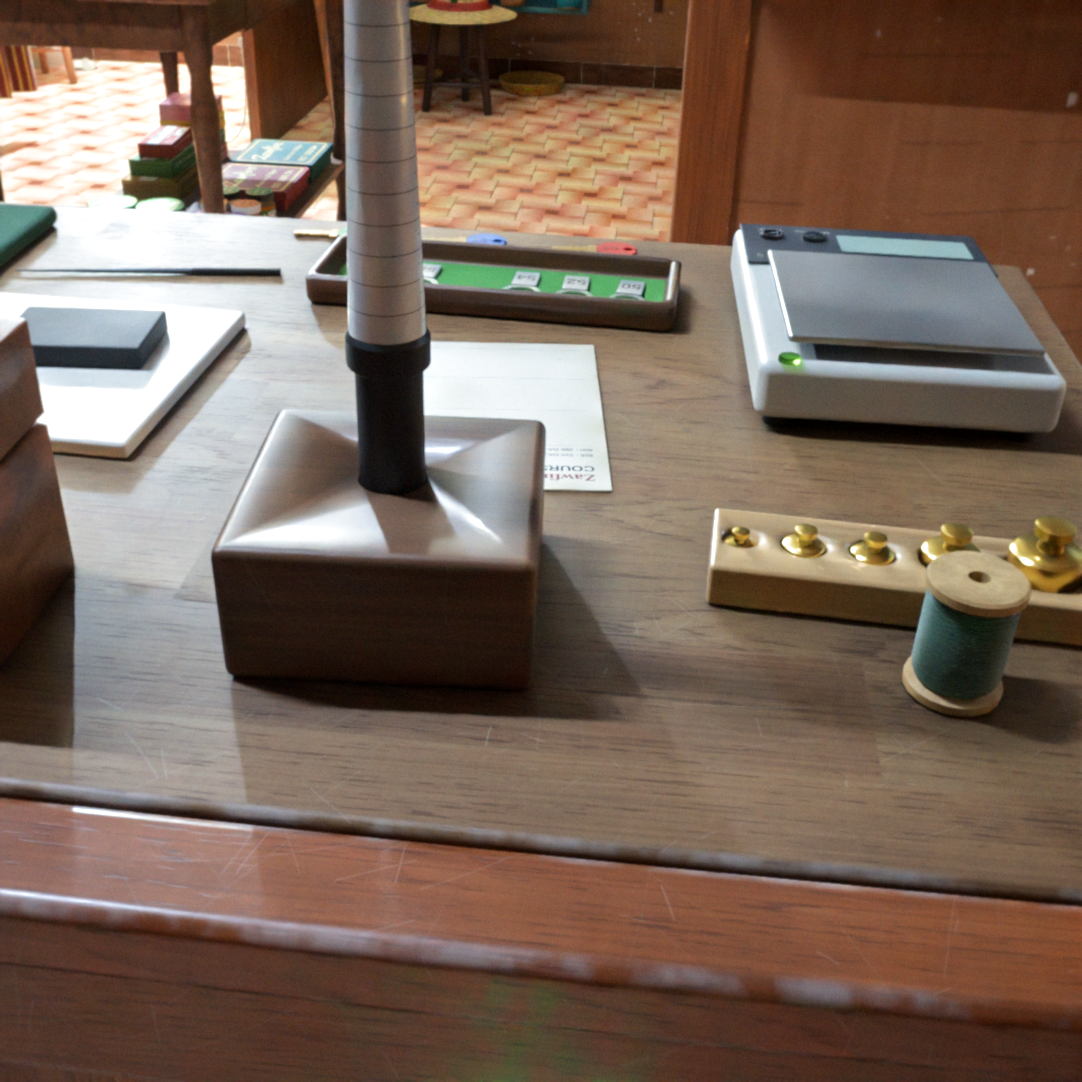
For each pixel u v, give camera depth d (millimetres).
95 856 339
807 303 579
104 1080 409
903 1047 315
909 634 437
